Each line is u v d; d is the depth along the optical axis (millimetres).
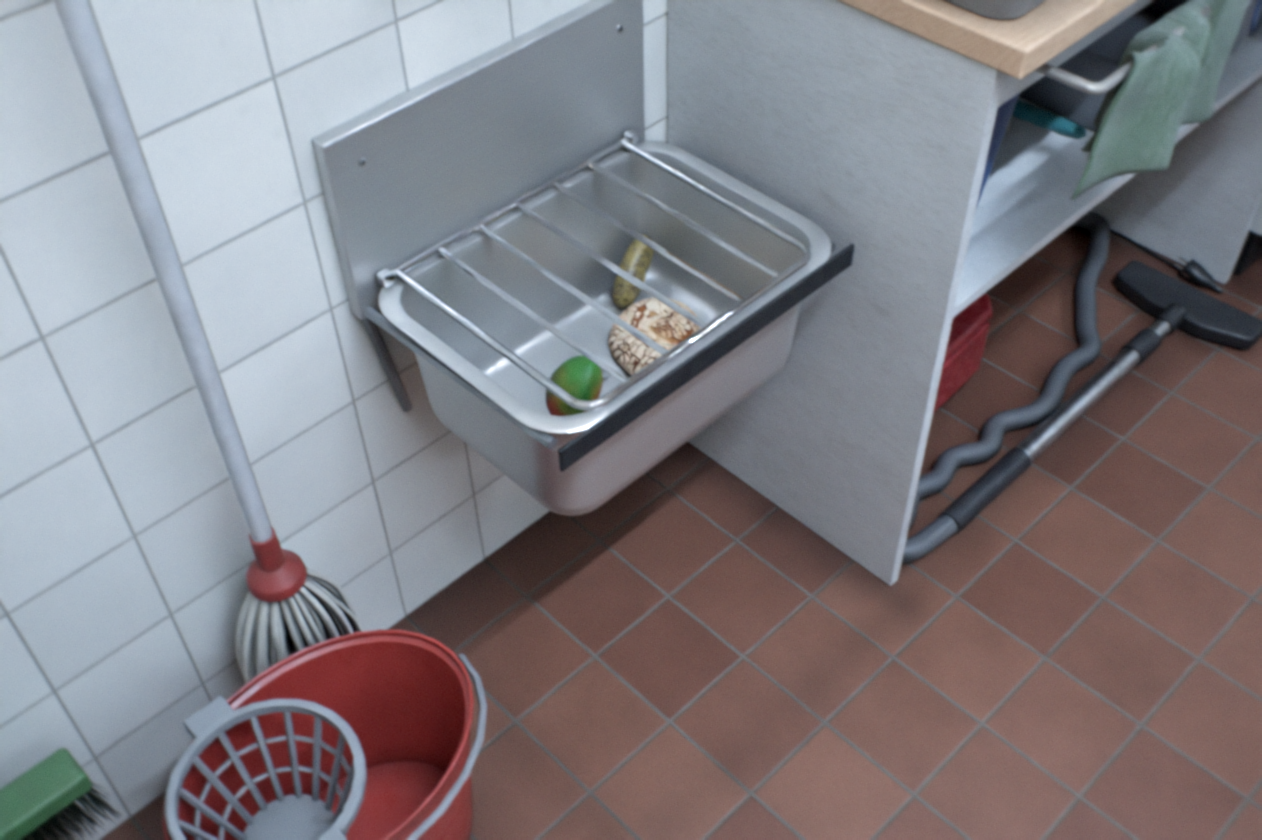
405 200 1470
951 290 1540
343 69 1345
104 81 1082
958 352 2084
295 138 1347
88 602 1478
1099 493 2069
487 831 1700
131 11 1153
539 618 1930
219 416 1360
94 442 1368
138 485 1440
